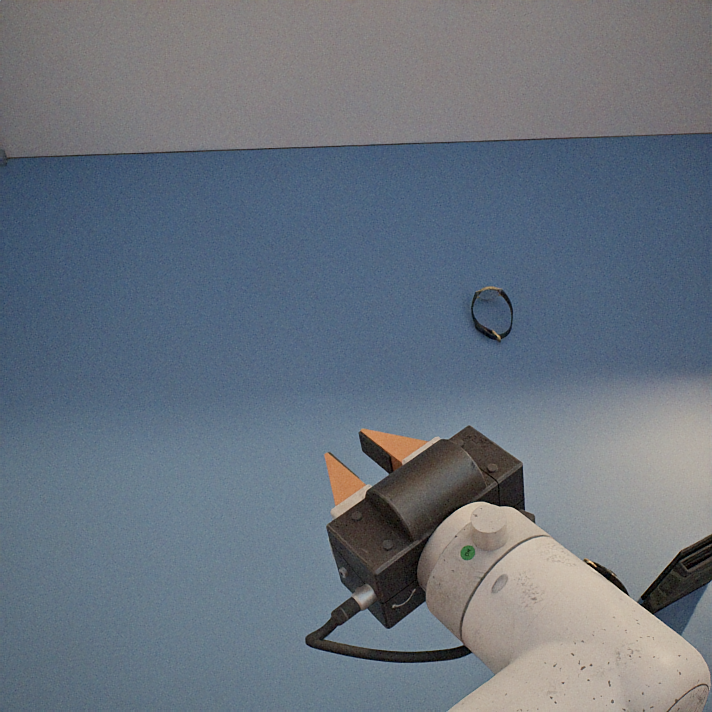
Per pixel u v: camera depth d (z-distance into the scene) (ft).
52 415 3.373
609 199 4.024
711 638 2.912
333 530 1.611
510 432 3.342
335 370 3.495
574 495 3.198
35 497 3.182
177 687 2.816
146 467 3.252
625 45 3.821
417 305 3.678
